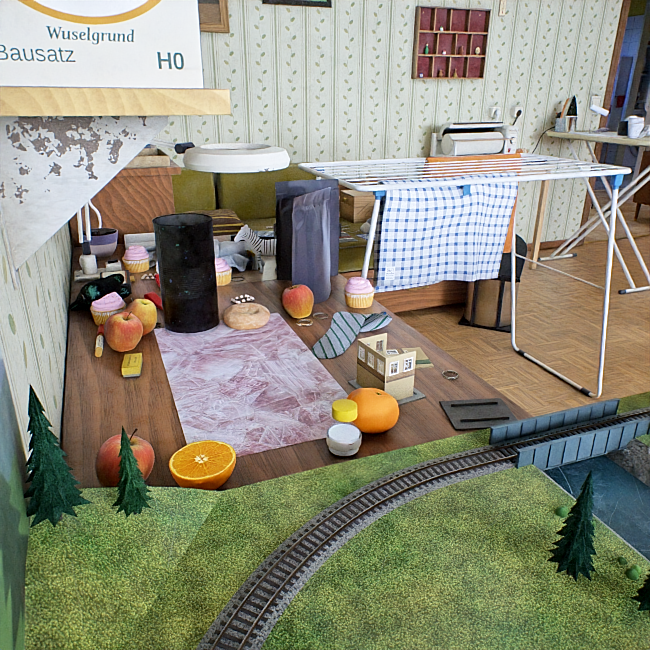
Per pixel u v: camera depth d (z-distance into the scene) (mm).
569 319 3100
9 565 360
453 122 3767
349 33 3321
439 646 404
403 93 3570
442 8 3438
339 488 559
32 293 673
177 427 748
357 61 3395
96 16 440
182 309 997
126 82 463
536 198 4236
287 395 824
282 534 502
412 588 449
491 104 3821
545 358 2654
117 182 1571
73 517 455
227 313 1053
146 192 1607
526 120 3964
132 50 456
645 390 2381
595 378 2476
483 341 2827
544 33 3775
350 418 670
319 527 508
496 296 2896
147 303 1011
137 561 455
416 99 3615
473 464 594
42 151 528
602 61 4015
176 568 467
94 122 535
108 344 986
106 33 446
